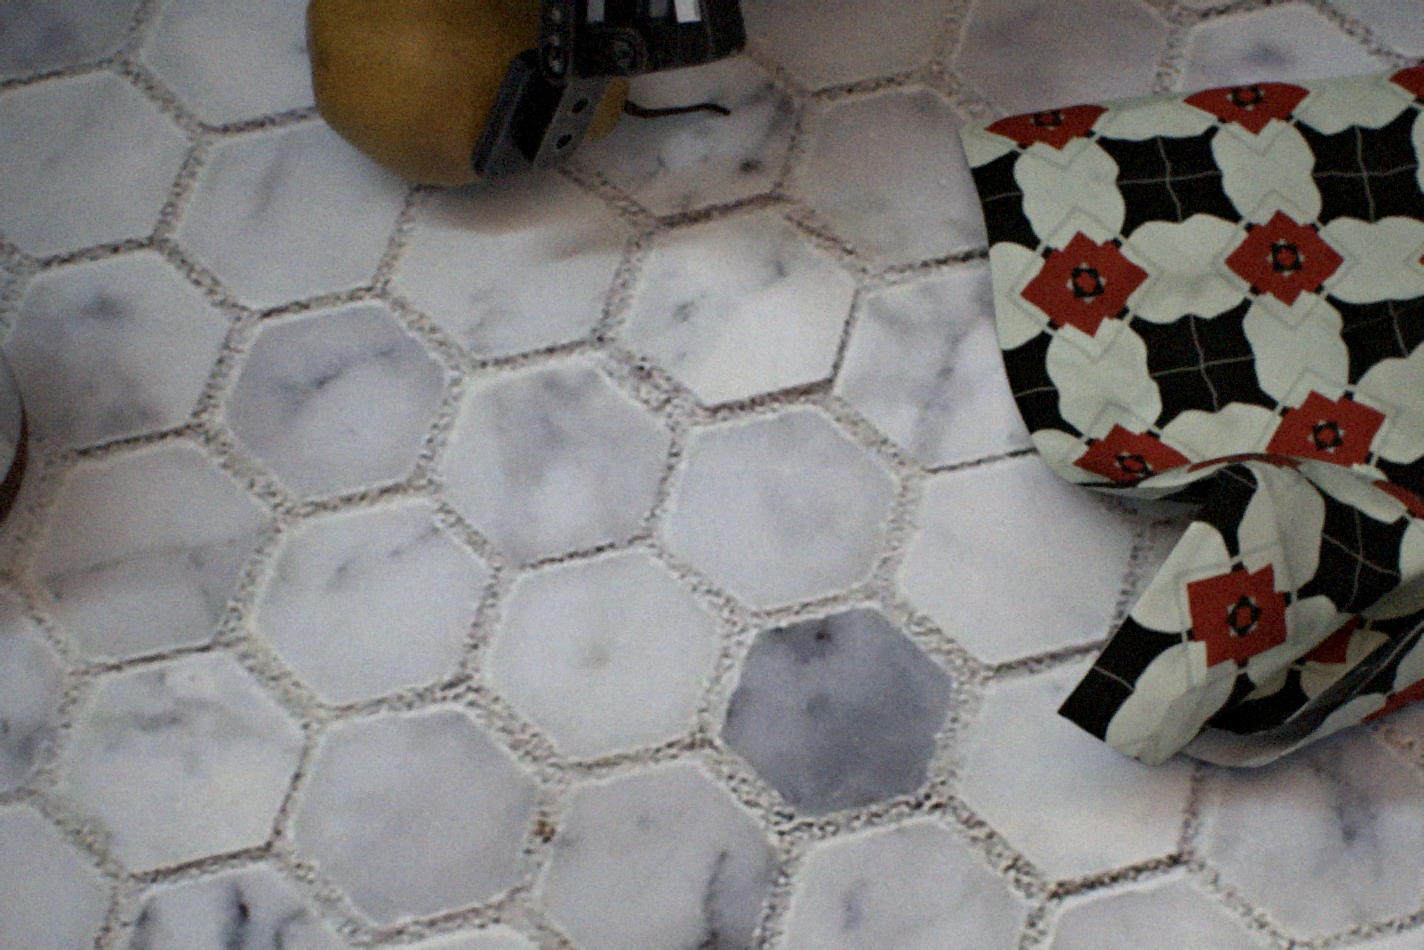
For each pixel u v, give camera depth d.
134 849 0.735
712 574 0.766
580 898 0.732
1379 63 0.829
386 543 0.768
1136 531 0.772
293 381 0.785
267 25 0.827
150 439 0.778
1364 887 0.736
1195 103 0.818
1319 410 0.785
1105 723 0.701
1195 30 0.832
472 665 0.755
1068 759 0.748
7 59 0.822
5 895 0.730
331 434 0.779
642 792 0.743
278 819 0.739
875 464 0.779
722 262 0.801
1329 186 0.811
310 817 0.739
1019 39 0.830
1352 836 0.741
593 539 0.769
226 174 0.809
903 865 0.737
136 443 0.778
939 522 0.773
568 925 0.729
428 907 0.731
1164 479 0.720
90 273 0.797
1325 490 0.721
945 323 0.795
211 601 0.761
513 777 0.744
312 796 0.741
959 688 0.755
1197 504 0.758
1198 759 0.749
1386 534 0.728
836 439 0.781
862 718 0.751
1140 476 0.768
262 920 0.729
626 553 0.768
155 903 0.730
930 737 0.750
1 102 0.817
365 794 0.741
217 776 0.743
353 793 0.742
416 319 0.793
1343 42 0.831
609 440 0.780
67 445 0.777
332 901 0.731
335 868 0.734
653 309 0.795
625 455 0.778
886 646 0.759
